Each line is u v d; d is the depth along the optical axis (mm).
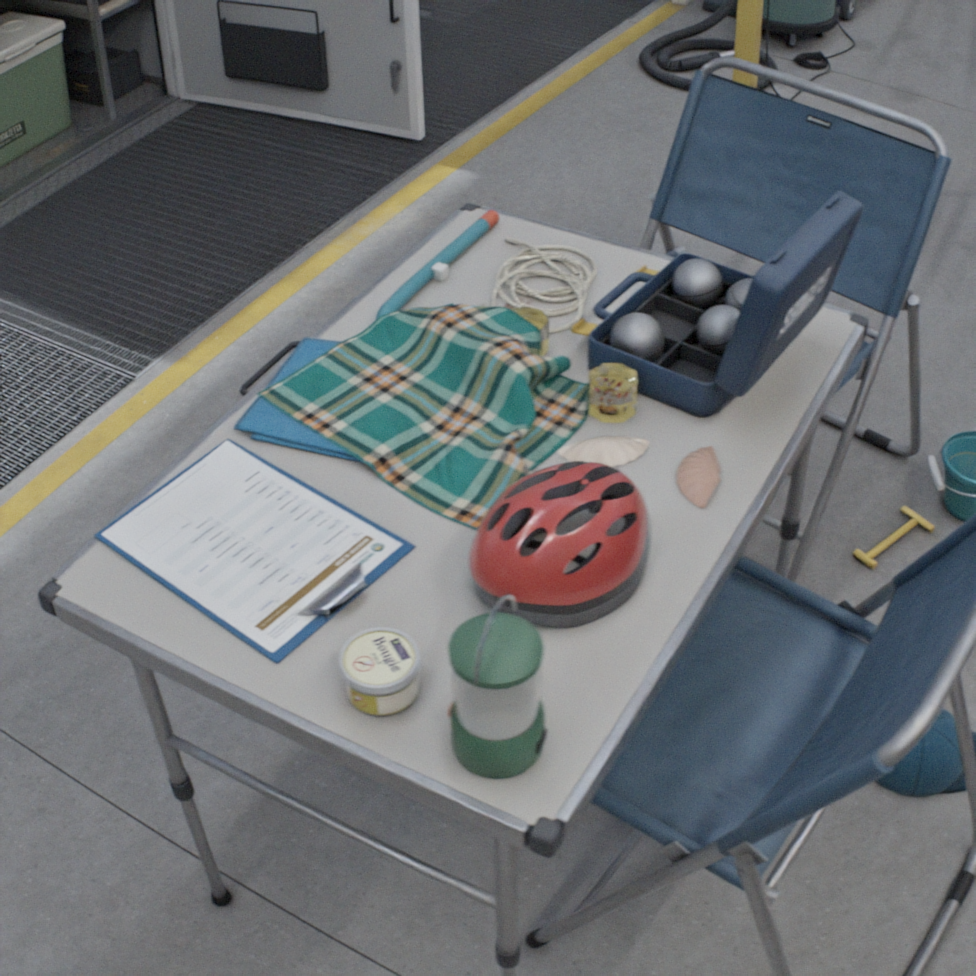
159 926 1919
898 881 1945
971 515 2516
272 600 1460
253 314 3124
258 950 1891
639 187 3544
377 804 2092
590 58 4218
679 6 4595
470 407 1681
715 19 4185
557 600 1394
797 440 1649
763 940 1449
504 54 4256
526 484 1446
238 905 1950
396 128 3757
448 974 1861
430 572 1494
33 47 3683
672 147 2393
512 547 1377
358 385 1729
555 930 1803
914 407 2480
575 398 1719
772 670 1715
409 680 1319
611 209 3455
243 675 1385
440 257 1941
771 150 2318
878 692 1531
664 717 1662
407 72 3611
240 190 3598
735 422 1679
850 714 1544
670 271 1866
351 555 1511
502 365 1667
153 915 1934
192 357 3002
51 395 2917
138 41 4105
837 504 2589
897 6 4675
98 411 2865
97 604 1465
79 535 2570
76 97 4117
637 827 1557
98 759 2159
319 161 3702
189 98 4039
